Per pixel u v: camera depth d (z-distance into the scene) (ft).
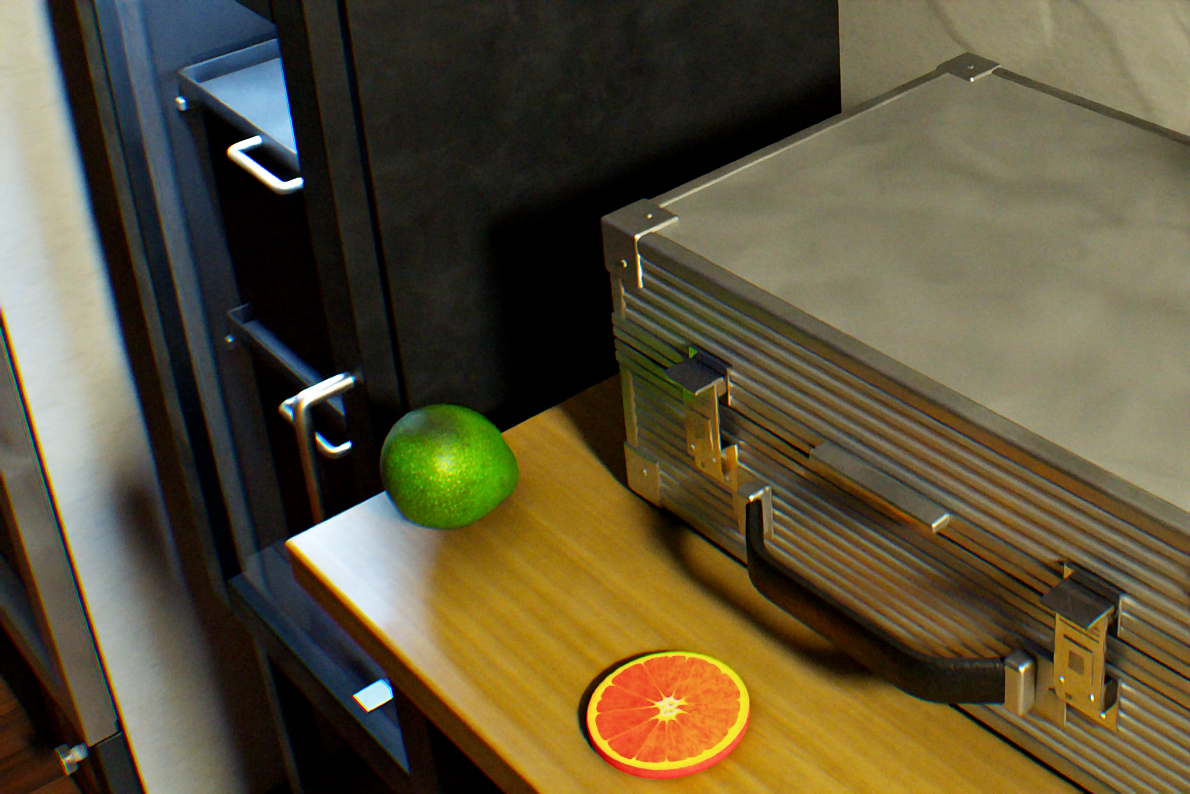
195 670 5.108
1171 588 2.138
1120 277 2.660
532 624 2.728
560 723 2.525
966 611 2.454
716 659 2.632
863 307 2.584
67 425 4.600
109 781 4.979
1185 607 2.134
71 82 4.377
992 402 2.354
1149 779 2.279
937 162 3.026
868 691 2.595
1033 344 2.488
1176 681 2.178
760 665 2.647
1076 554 2.247
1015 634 2.393
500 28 3.264
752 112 3.832
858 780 2.426
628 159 3.594
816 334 2.513
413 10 3.109
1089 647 2.233
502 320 3.452
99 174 4.499
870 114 3.208
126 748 4.999
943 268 2.689
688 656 2.638
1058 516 2.254
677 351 2.794
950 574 2.459
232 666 5.209
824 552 2.674
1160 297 2.604
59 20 4.312
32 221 4.387
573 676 2.619
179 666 5.061
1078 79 3.732
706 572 2.852
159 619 4.969
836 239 2.775
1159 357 2.453
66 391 4.575
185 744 5.142
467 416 2.870
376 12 3.051
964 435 2.341
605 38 3.463
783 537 2.745
